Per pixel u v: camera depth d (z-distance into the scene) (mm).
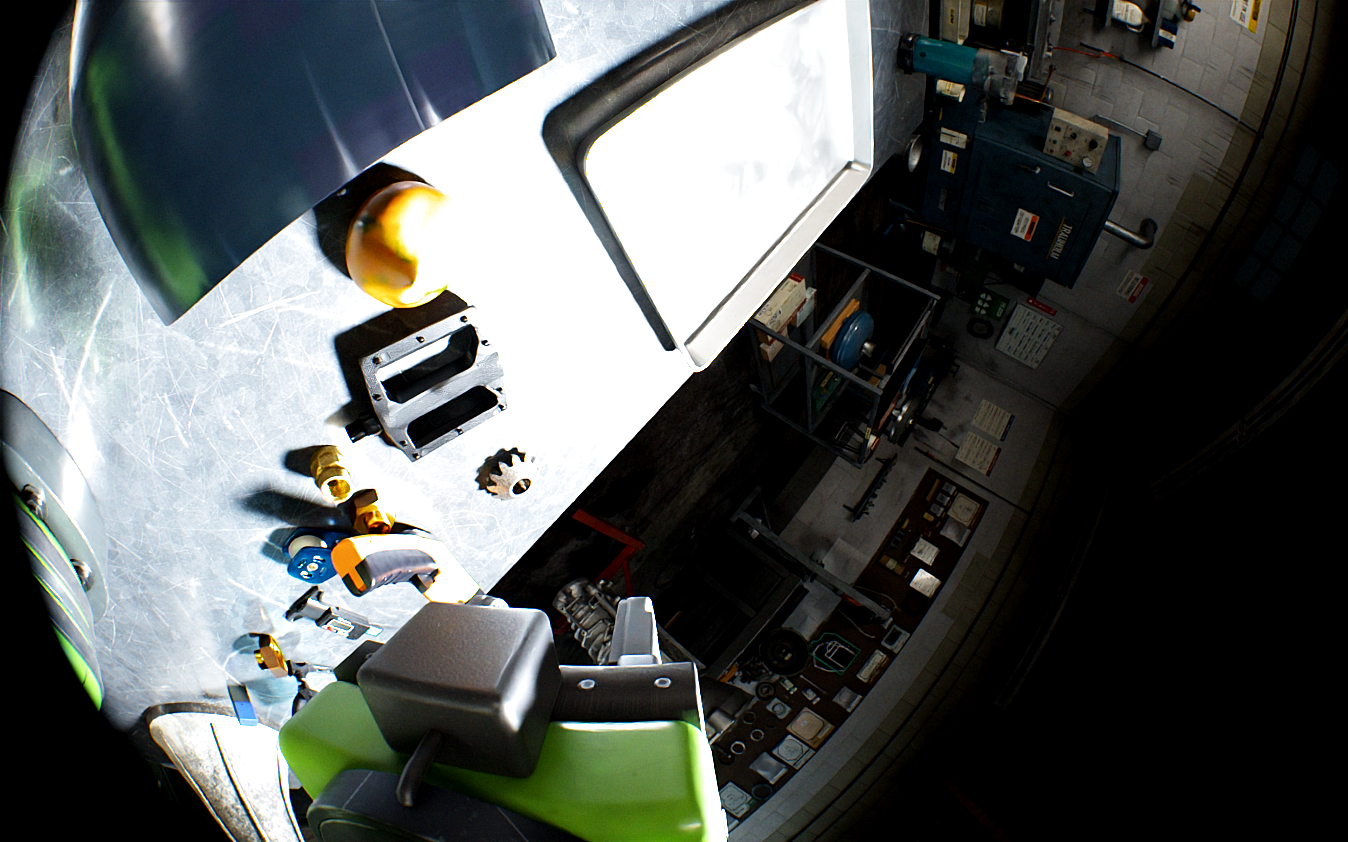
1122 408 3857
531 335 348
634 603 133
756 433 3422
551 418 407
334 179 64
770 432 3677
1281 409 1072
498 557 424
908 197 3881
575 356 398
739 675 3814
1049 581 3617
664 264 436
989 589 3790
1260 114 1200
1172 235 2401
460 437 328
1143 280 2863
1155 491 2287
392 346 232
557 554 2037
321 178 62
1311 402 1154
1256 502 1508
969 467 4687
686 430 2504
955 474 4682
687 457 2673
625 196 359
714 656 3751
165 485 116
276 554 203
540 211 304
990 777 2423
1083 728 1911
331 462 220
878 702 3351
